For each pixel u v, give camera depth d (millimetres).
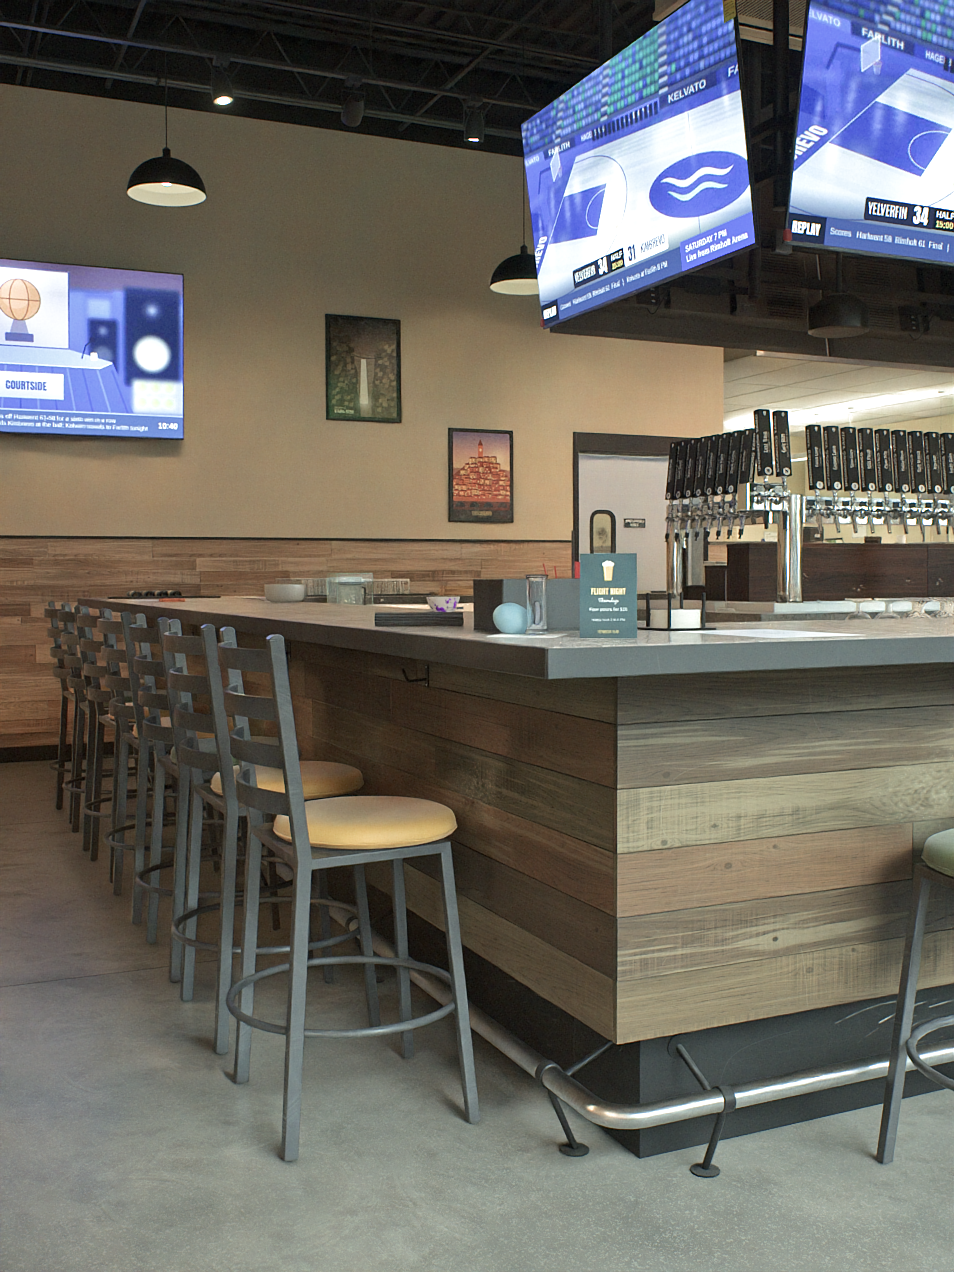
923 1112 2769
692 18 4669
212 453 8617
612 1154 2580
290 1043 2542
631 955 2380
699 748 2426
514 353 9517
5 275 7827
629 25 8464
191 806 3510
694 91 4723
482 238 9376
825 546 6012
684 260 4936
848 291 6621
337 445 8978
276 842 2729
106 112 8248
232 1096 2878
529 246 9536
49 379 7988
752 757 2477
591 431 9811
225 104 5964
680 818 2415
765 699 2486
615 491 10025
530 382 9581
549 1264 2164
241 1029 2938
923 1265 2149
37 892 4762
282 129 8731
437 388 9273
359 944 3682
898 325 6972
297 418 8852
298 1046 2549
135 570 8427
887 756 2618
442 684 3119
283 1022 3361
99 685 5263
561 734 2555
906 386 11561
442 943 3494
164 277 8221
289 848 2668
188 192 6841
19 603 8131
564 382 9699
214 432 8618
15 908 4530
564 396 9703
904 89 4572
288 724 2515
